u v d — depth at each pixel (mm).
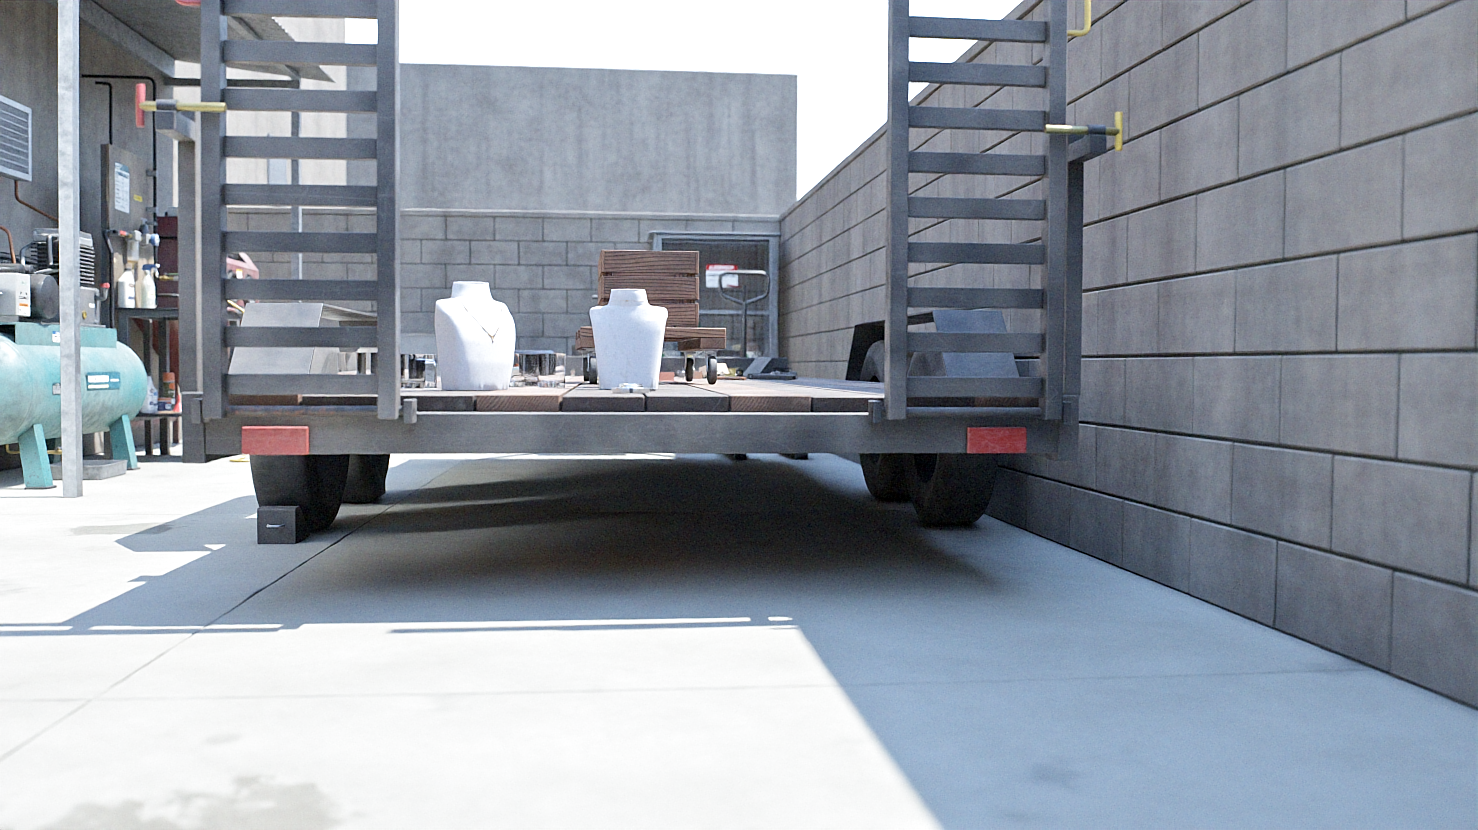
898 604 2893
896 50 2644
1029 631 2600
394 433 2634
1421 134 2123
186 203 2570
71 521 4273
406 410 2581
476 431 2654
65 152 4972
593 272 10178
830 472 6508
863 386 4098
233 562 3426
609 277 4330
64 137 4969
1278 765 1715
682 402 2752
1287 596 2561
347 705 1999
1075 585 3154
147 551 3609
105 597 2891
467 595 2970
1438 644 2078
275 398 2651
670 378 5160
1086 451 3664
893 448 2760
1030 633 2581
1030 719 1946
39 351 5400
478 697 2057
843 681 2180
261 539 3777
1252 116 2701
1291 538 2545
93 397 5848
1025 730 1887
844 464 7048
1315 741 1826
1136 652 2408
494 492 5379
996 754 1769
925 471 4660
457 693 2082
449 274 10046
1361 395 2303
